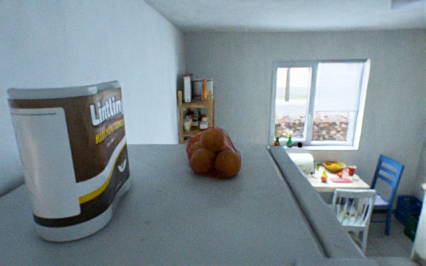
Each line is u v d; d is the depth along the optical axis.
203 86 2.836
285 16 2.157
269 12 1.981
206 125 2.869
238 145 0.843
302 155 3.486
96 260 0.351
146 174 0.628
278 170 0.681
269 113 3.607
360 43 3.191
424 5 1.816
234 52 3.303
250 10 1.898
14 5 0.599
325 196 3.766
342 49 3.221
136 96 1.449
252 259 0.349
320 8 1.864
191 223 0.430
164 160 0.719
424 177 3.440
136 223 0.432
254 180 0.587
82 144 0.367
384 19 2.379
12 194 0.538
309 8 1.859
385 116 3.410
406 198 3.702
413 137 3.463
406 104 3.354
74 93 0.349
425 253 2.672
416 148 3.501
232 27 2.745
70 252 0.367
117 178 0.482
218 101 3.483
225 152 0.591
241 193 0.528
